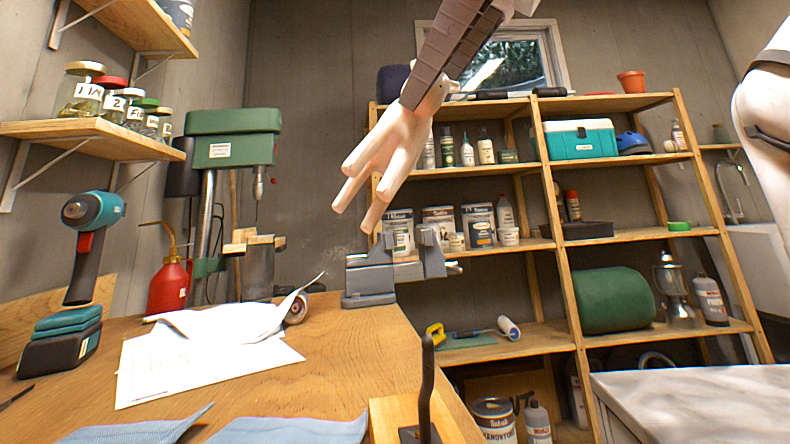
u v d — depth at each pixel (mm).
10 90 774
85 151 963
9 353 760
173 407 499
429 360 297
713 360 2441
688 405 481
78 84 810
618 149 2486
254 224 2397
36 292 849
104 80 911
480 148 2308
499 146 2750
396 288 2365
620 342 2010
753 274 2280
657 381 540
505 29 3129
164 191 1442
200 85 1827
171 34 1147
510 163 2287
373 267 968
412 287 2377
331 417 433
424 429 311
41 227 857
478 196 2612
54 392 600
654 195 2721
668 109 3008
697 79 3134
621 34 3200
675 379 544
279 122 1497
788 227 467
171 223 1503
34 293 844
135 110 996
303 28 2891
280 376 555
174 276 1029
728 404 481
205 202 1375
